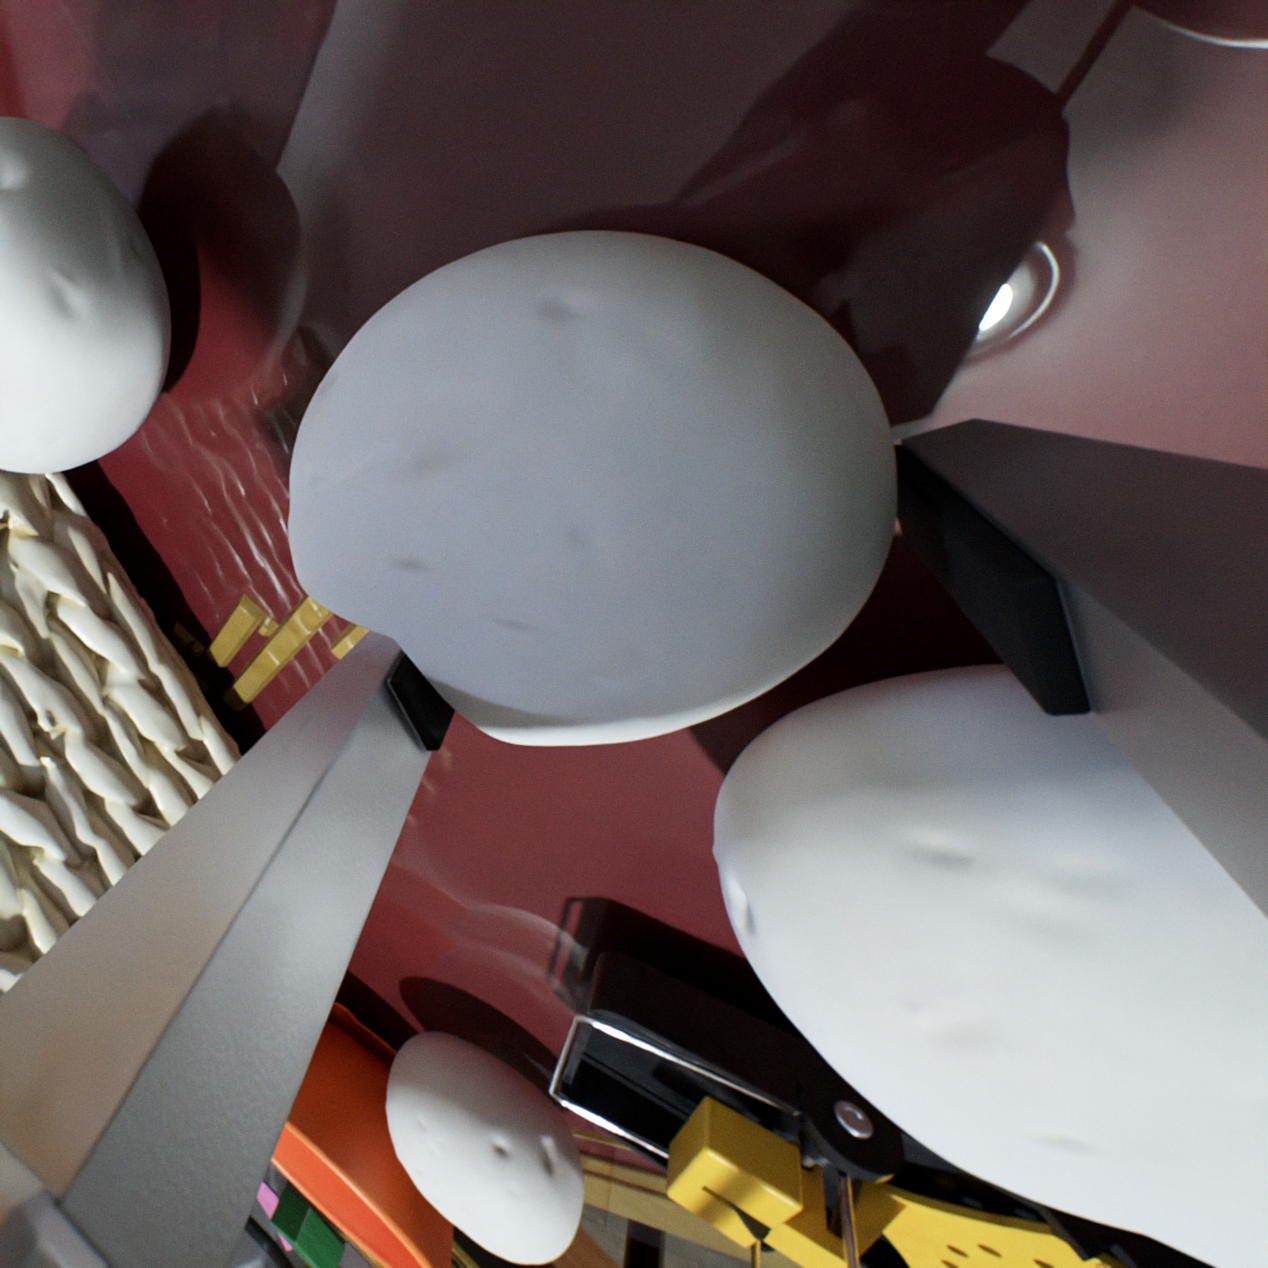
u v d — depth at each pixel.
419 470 0.059
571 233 0.061
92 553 0.161
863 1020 0.063
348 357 0.071
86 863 0.147
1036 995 0.051
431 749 0.073
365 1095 0.236
